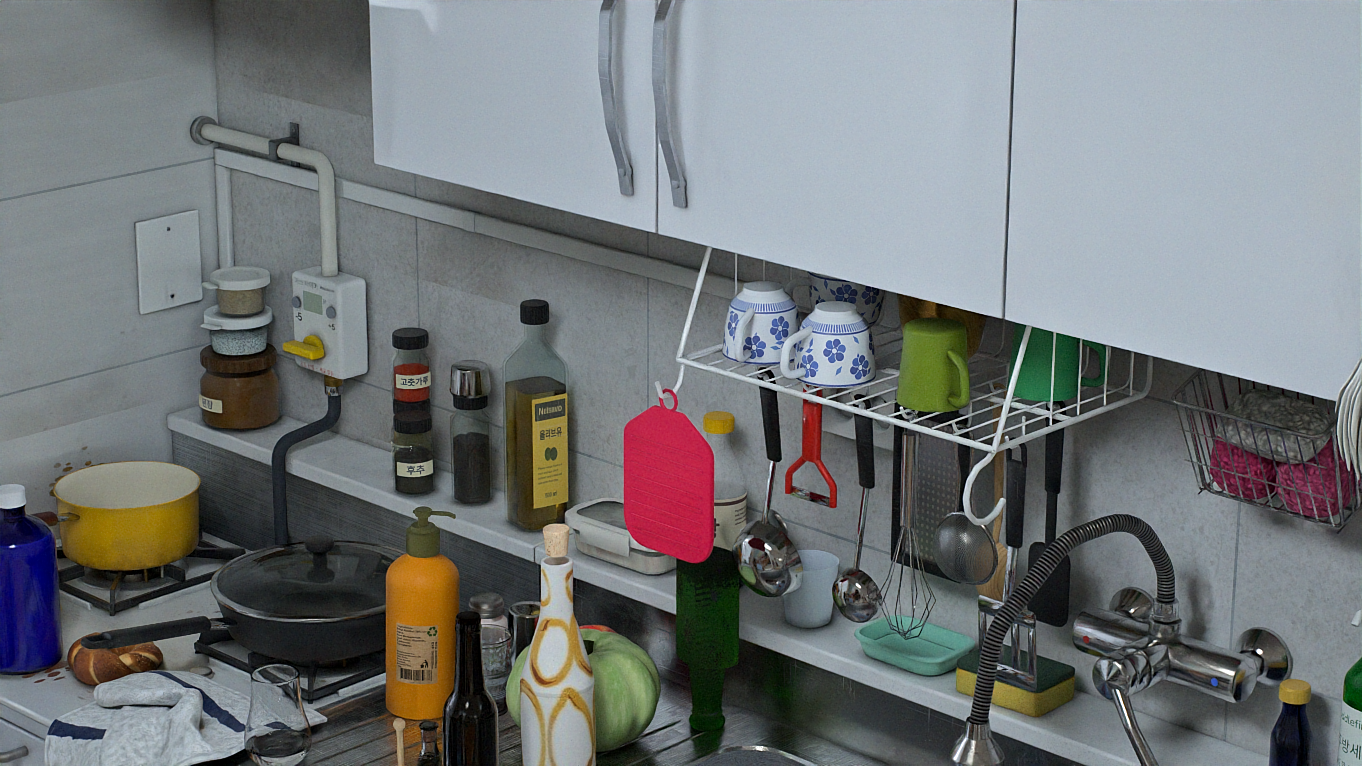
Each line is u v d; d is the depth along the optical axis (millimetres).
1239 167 2367
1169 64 2392
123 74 3689
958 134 2565
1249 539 2801
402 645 3149
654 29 2751
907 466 2829
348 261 3684
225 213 3827
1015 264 2552
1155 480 2865
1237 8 2335
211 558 3648
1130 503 2893
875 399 3070
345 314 3642
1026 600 2698
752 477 3259
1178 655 2787
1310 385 2365
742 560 2997
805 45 2668
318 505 3672
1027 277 2545
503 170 2997
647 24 2805
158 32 3714
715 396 3272
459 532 3472
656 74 2760
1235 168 2369
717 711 3144
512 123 2972
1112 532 2738
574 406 3443
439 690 3167
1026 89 2501
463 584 3502
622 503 3393
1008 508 2758
